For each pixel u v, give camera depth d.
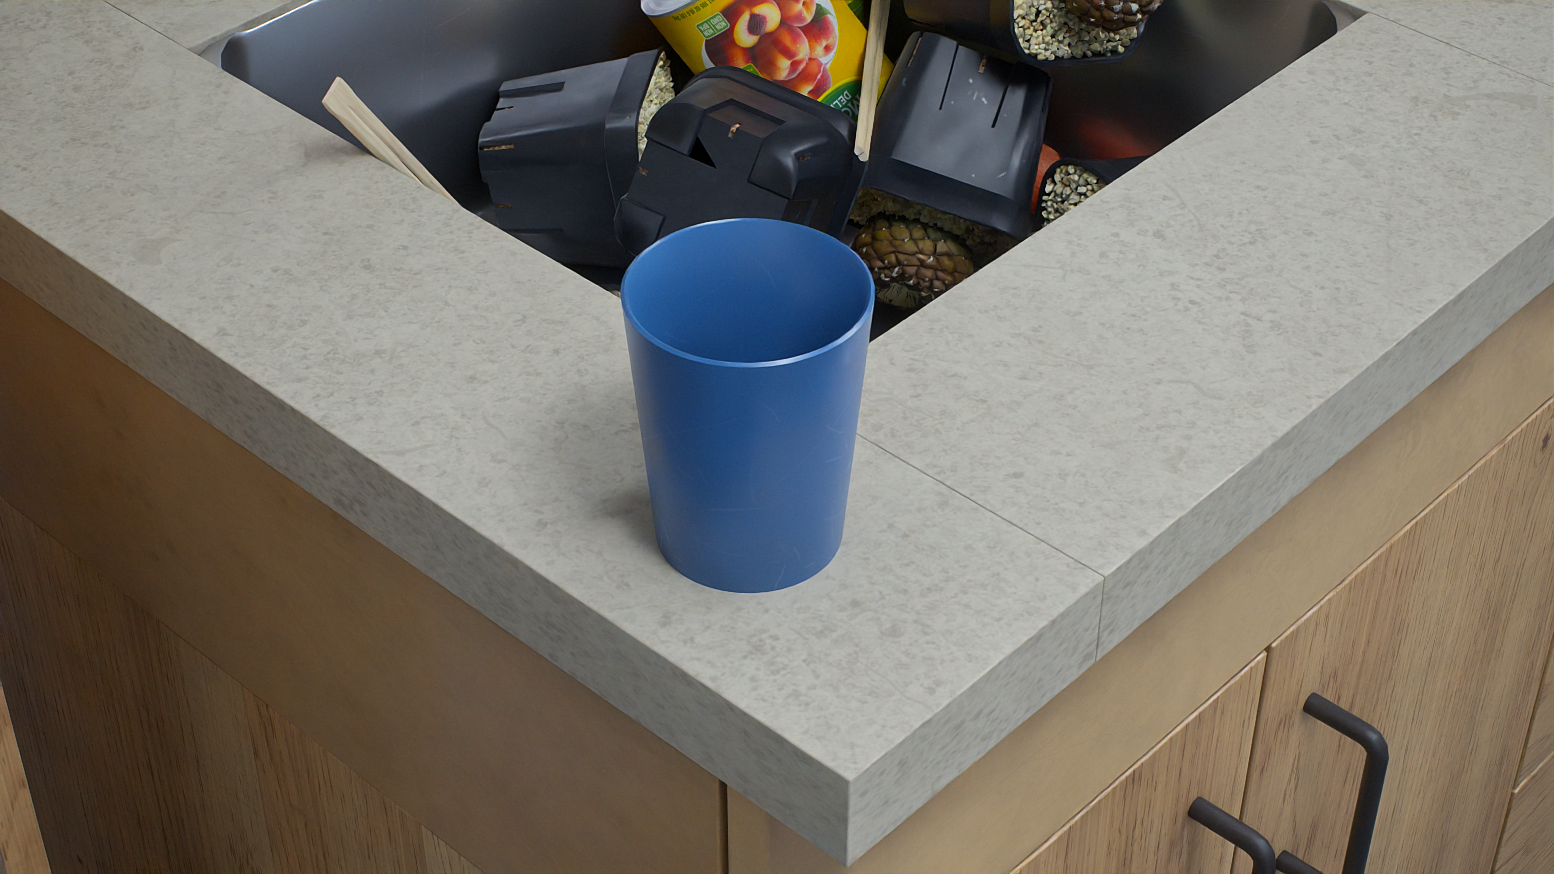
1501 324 0.984
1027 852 0.960
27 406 1.056
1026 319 0.925
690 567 0.815
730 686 0.782
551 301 0.934
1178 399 0.889
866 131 1.103
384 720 0.957
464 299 0.935
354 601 0.927
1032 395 0.891
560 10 1.230
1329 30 1.104
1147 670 0.968
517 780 0.904
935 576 0.820
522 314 0.928
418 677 0.920
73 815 1.259
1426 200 0.983
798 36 1.175
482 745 0.910
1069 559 0.826
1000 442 0.871
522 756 0.892
